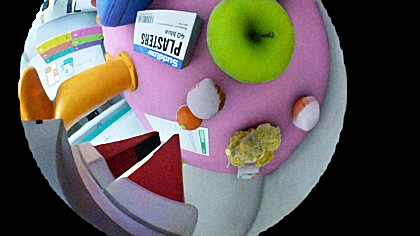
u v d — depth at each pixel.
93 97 0.119
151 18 0.089
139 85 0.216
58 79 0.698
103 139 0.819
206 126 0.170
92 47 1.461
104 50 1.788
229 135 0.152
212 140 0.183
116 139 0.800
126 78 0.188
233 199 0.148
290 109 0.071
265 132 0.083
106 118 1.561
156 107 0.222
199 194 0.228
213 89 0.091
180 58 0.100
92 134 0.994
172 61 0.106
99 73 0.131
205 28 0.094
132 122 1.112
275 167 0.118
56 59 0.586
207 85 0.094
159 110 0.222
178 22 0.079
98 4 0.061
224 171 0.253
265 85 0.086
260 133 0.087
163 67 0.153
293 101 0.065
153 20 0.090
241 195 0.150
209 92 0.090
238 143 0.112
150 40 0.106
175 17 0.078
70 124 0.074
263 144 0.077
